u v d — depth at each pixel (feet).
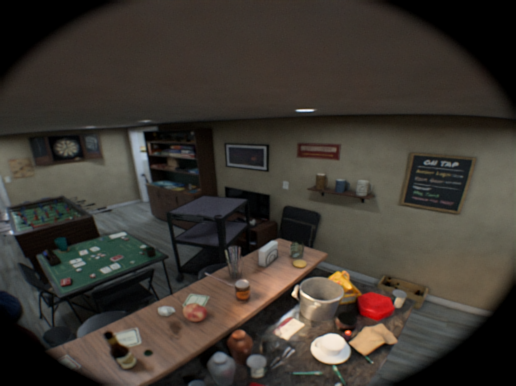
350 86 2.167
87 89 1.920
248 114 6.606
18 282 8.076
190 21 0.763
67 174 14.375
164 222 14.299
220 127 10.558
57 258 6.147
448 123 5.469
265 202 9.628
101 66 1.263
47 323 6.172
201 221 7.176
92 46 0.922
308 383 2.498
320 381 2.514
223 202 8.553
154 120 8.631
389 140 6.524
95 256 6.662
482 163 5.256
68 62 1.105
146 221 14.493
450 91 2.105
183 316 3.199
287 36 0.938
